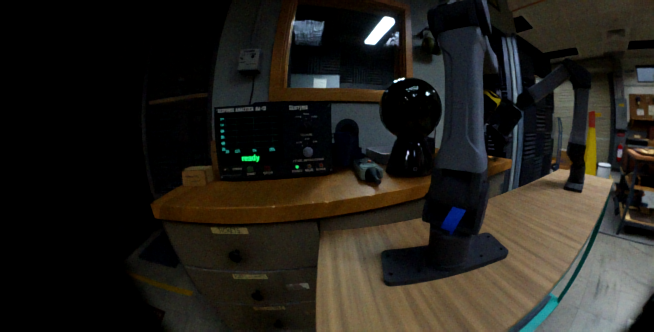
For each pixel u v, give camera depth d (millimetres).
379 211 400
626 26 786
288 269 301
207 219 200
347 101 799
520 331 335
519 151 1564
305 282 315
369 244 273
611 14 835
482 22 194
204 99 544
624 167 957
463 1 198
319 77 2543
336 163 623
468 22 204
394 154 524
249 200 277
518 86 1523
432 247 210
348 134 616
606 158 2248
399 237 296
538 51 1639
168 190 393
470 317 118
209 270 190
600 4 833
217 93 506
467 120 204
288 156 437
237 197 278
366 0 784
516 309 109
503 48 1594
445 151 220
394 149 531
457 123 211
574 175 404
